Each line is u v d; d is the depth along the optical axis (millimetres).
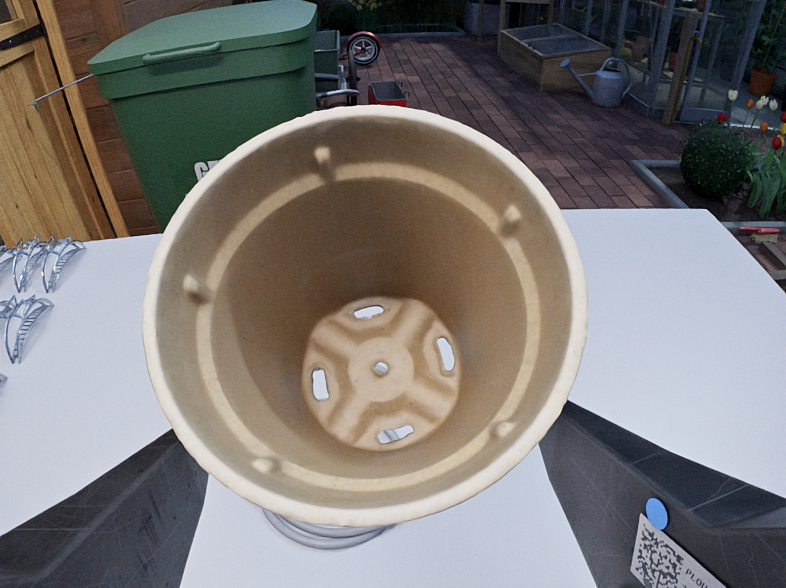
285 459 101
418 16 5612
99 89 830
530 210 104
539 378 96
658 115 3019
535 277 109
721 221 1957
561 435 91
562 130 2808
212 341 112
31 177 1136
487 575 315
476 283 139
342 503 84
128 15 1276
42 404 434
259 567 323
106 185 1547
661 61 2753
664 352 471
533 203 102
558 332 95
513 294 118
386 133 115
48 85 1203
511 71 3889
